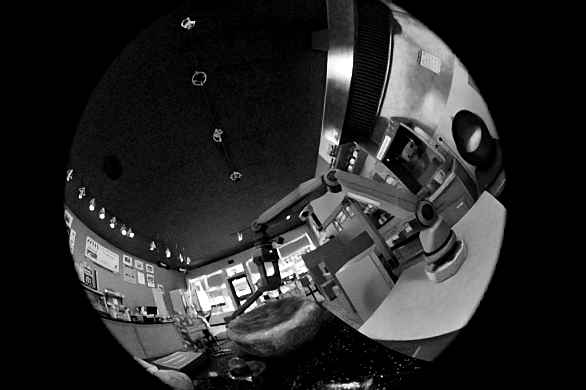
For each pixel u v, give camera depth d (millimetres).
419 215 251
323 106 2181
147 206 1855
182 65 734
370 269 907
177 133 1413
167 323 1114
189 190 2259
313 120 2376
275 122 2101
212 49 766
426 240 234
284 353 127
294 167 3224
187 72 853
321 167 3344
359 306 864
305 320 168
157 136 1230
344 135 1601
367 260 947
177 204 2311
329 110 1277
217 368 87
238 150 2207
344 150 1936
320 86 1815
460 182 348
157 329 756
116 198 1186
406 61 454
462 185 332
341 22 352
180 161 1752
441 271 146
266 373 67
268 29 770
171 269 4289
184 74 853
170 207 2249
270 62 1235
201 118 1470
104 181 803
